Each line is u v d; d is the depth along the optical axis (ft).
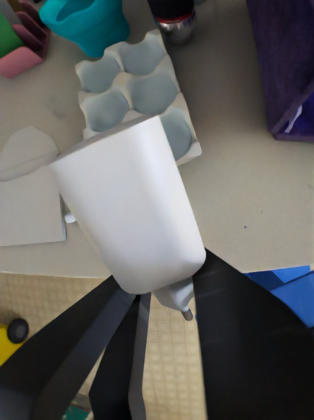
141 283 0.186
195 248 0.187
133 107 0.638
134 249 0.169
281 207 0.609
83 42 0.670
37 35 0.839
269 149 0.621
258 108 0.630
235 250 0.641
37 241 0.807
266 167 0.623
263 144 0.626
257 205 0.628
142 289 0.190
